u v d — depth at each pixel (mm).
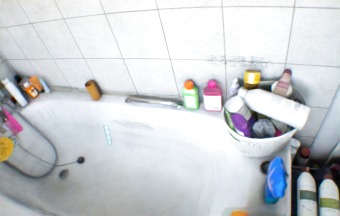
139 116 1060
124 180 1205
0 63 1182
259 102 655
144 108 1024
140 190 1148
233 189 762
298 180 747
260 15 626
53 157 1377
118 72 998
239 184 743
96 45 912
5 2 865
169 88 980
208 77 869
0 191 889
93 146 1384
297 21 601
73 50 974
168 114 990
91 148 1388
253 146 678
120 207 1099
